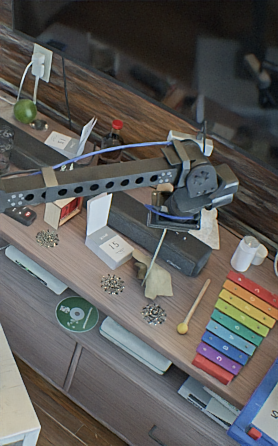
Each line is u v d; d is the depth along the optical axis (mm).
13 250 1589
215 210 1405
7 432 1126
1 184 835
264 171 1330
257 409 1028
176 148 904
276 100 1041
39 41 1454
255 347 1133
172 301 1250
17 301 1555
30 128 1669
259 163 1178
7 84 1855
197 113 1224
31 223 1383
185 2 1052
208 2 1012
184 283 1291
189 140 944
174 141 912
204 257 1275
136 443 1515
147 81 1274
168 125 1470
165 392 1334
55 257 1317
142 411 1402
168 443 1396
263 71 1021
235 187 966
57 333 1494
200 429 1262
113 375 1409
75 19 1308
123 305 1232
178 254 1281
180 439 1346
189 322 1210
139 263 1256
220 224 1440
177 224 1058
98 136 1688
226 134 1199
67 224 1397
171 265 1328
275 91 1029
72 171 877
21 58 1734
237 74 1074
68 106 1616
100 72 1368
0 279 1556
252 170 1353
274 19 926
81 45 1353
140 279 1289
